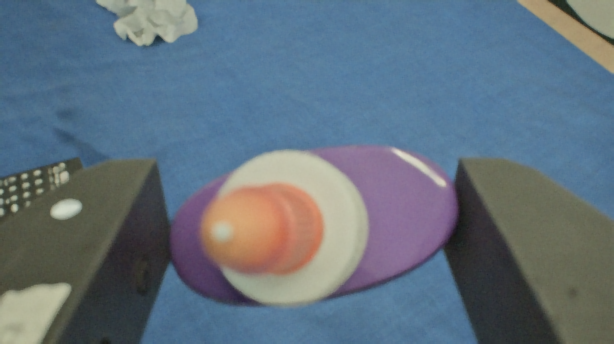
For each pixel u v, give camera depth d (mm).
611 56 607
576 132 517
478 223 87
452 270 103
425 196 93
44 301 63
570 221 79
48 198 86
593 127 523
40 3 577
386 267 92
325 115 503
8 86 492
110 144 448
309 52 559
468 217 93
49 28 550
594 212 82
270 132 483
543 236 76
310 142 479
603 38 762
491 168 94
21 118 468
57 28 552
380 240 92
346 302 382
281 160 79
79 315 65
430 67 563
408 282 397
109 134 457
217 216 52
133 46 543
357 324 372
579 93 557
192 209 102
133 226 85
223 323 364
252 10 601
